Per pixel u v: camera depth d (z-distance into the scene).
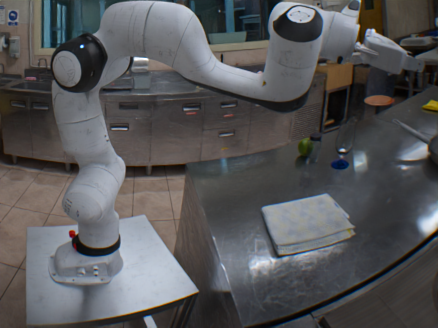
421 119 0.431
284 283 0.185
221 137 1.988
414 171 0.241
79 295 0.348
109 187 0.474
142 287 0.372
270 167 0.670
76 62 0.448
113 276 0.422
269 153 0.776
